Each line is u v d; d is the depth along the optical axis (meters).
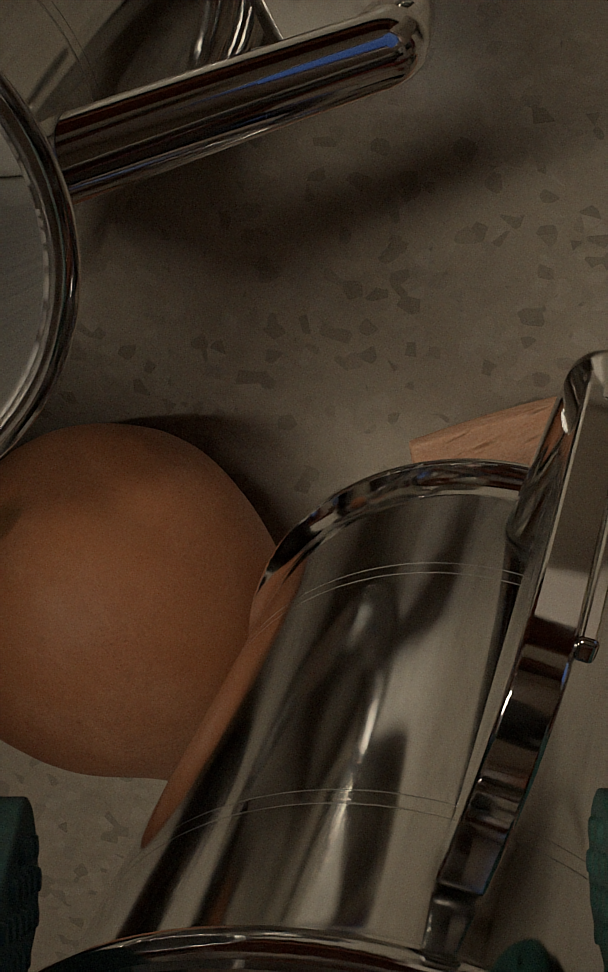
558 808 0.248
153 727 0.361
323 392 0.396
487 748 0.212
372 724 0.256
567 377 0.258
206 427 0.402
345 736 0.254
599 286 0.380
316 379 0.394
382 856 0.232
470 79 0.358
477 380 0.393
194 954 0.209
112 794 0.458
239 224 0.376
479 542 0.296
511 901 0.230
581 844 0.245
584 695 0.271
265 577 0.330
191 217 0.376
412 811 0.240
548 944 0.227
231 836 0.241
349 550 0.304
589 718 0.267
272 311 0.386
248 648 0.299
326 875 0.229
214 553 0.362
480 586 0.285
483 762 0.212
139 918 0.235
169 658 0.354
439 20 0.352
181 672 0.357
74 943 0.486
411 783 0.244
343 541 0.308
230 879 0.232
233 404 0.398
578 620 0.215
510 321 0.385
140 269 0.383
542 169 0.367
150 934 0.214
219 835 0.243
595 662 0.278
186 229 0.377
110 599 0.350
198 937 0.210
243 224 0.376
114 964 0.212
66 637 0.350
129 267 0.383
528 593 0.226
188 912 0.230
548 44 0.353
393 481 0.315
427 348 0.389
